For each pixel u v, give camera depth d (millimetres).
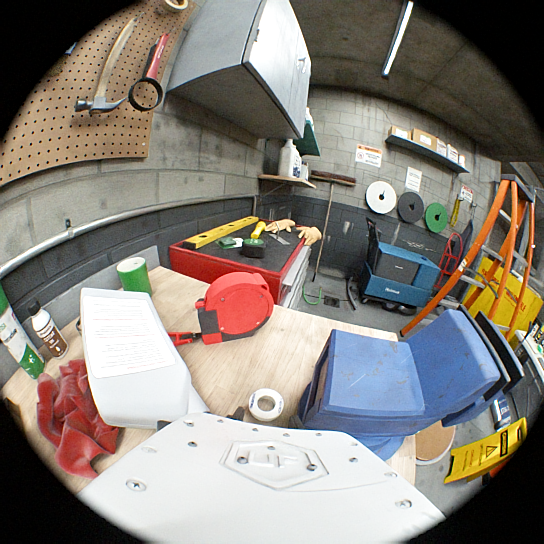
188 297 395
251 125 675
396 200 1834
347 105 1476
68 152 112
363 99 1351
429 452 167
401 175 1667
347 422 106
